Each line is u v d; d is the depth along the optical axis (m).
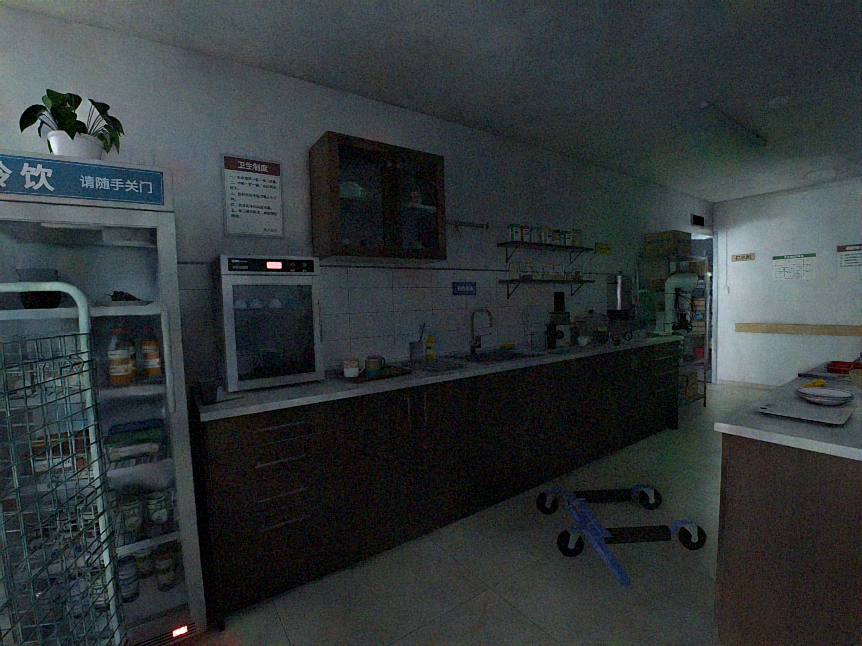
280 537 1.604
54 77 1.557
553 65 2.074
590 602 1.582
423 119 2.595
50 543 1.081
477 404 2.192
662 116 2.689
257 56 1.912
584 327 3.283
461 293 2.794
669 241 3.899
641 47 1.921
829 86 2.261
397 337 2.528
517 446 2.386
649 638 1.389
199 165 1.879
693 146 3.245
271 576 1.649
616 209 3.918
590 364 2.786
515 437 2.374
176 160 1.824
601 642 1.386
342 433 1.746
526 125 2.809
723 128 2.886
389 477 1.888
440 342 2.721
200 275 1.893
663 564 1.788
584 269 3.640
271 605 1.619
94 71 1.632
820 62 2.018
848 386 1.528
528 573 1.777
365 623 1.517
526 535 2.075
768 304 4.843
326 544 1.717
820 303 4.425
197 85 1.858
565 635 1.426
